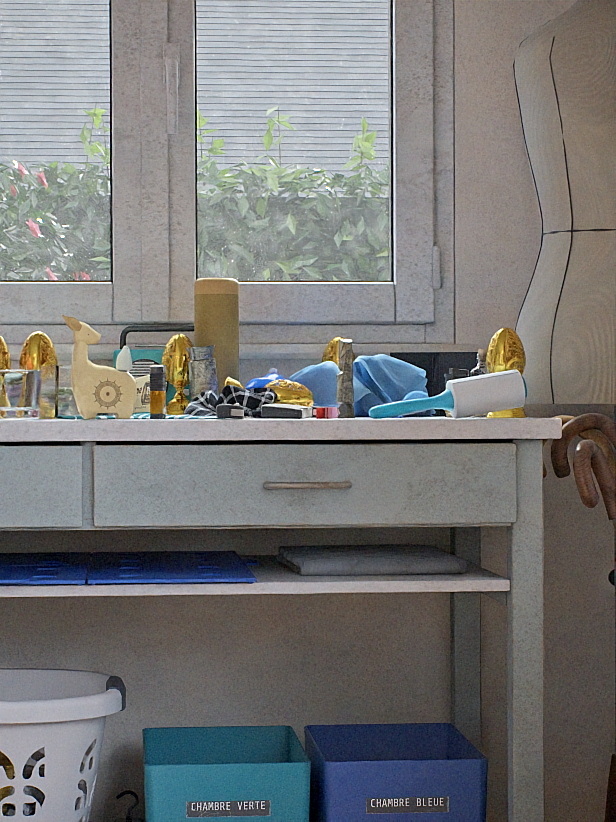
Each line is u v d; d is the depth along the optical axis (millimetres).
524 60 3364
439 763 3074
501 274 3567
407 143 3535
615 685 3412
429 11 3538
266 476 2929
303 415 2950
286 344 3507
